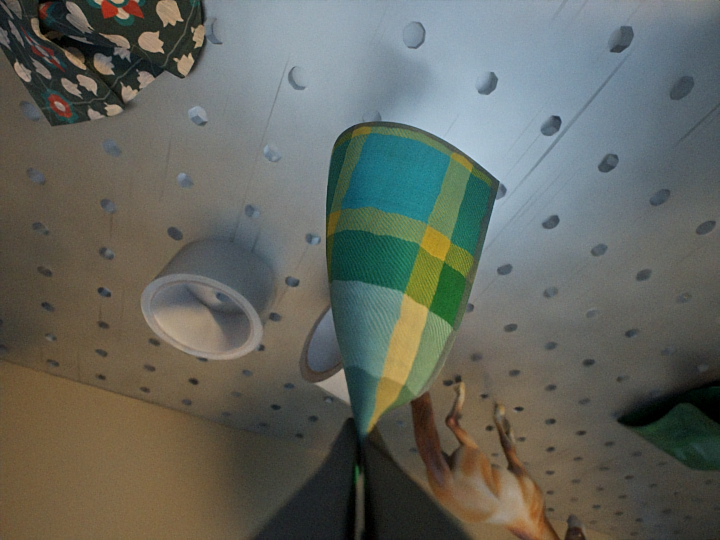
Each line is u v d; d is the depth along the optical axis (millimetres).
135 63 206
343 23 191
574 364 355
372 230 124
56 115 227
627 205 247
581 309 309
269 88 212
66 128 233
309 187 251
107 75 210
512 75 202
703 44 189
